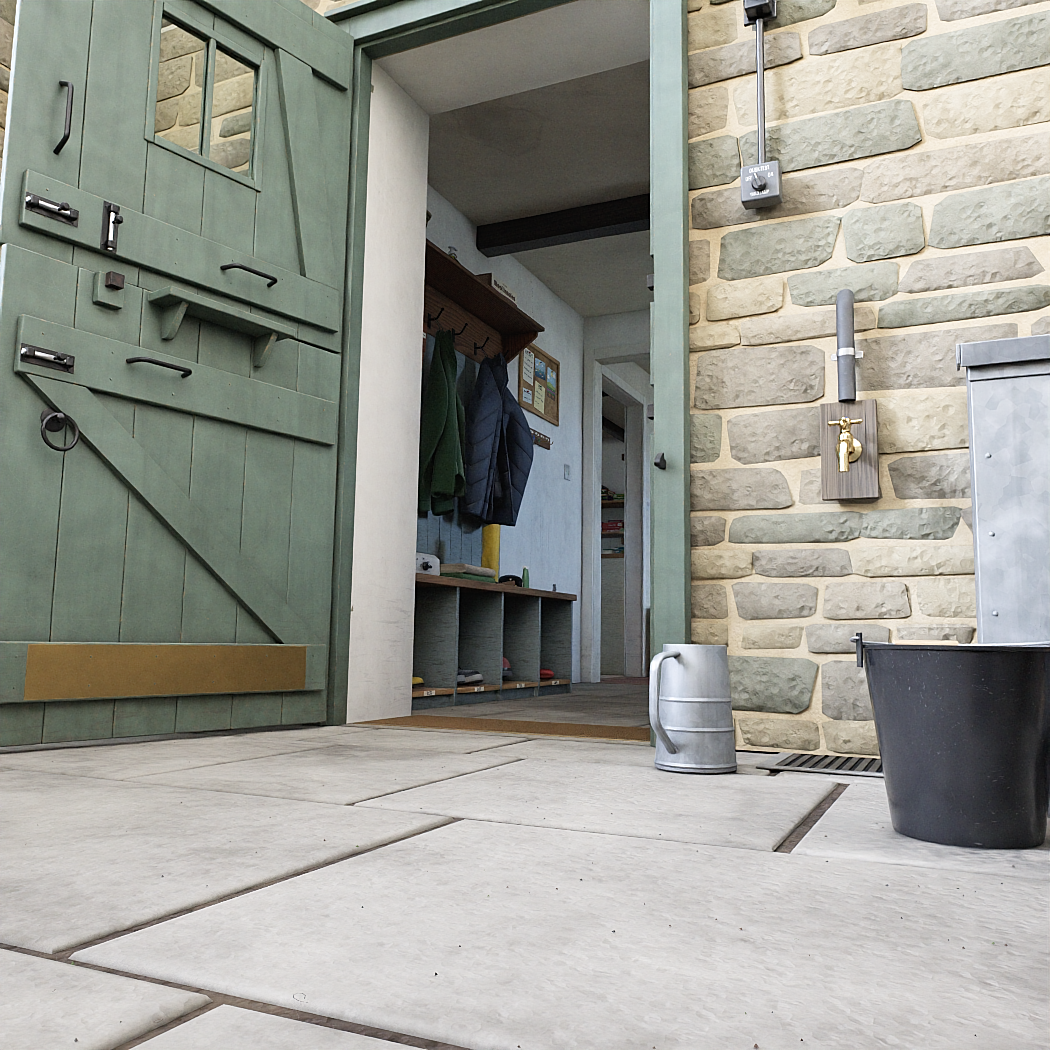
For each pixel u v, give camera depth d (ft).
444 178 13.525
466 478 13.603
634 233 15.237
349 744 7.070
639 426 22.538
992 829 3.694
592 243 15.646
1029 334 6.546
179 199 7.451
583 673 18.285
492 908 2.774
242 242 7.899
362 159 9.167
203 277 7.495
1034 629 4.537
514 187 13.758
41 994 2.052
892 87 7.136
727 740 5.778
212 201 7.692
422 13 8.837
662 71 7.707
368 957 2.329
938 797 3.773
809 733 6.832
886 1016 2.011
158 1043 1.817
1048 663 3.737
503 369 14.360
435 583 10.738
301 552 8.161
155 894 2.865
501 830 3.924
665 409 7.348
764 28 7.630
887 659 3.931
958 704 3.724
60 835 3.672
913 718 3.837
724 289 7.471
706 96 7.768
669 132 7.615
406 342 9.858
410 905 2.791
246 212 7.950
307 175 8.417
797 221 7.324
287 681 7.860
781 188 7.298
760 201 7.286
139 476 6.888
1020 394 4.685
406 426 9.795
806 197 7.304
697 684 5.781
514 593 12.644
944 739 3.753
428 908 2.763
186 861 3.286
